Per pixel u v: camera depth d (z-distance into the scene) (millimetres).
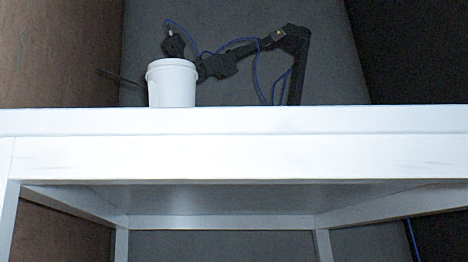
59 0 1004
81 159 427
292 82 1186
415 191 784
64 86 1035
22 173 422
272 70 2054
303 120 428
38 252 822
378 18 1866
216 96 1997
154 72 678
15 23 724
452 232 1388
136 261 1660
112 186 785
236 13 2229
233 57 1163
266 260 1644
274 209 1206
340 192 854
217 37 2160
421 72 1547
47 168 424
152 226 1397
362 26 2026
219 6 2256
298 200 991
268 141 428
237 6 2251
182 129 429
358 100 1960
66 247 1027
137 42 2163
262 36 2152
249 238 1685
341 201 1008
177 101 644
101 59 1560
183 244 1684
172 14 2241
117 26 2011
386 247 1651
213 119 432
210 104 1978
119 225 1196
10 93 697
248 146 426
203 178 414
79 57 1203
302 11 2220
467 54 1302
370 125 422
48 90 905
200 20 2216
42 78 865
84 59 1268
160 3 2280
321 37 2136
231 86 2020
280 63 2071
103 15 1621
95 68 1440
